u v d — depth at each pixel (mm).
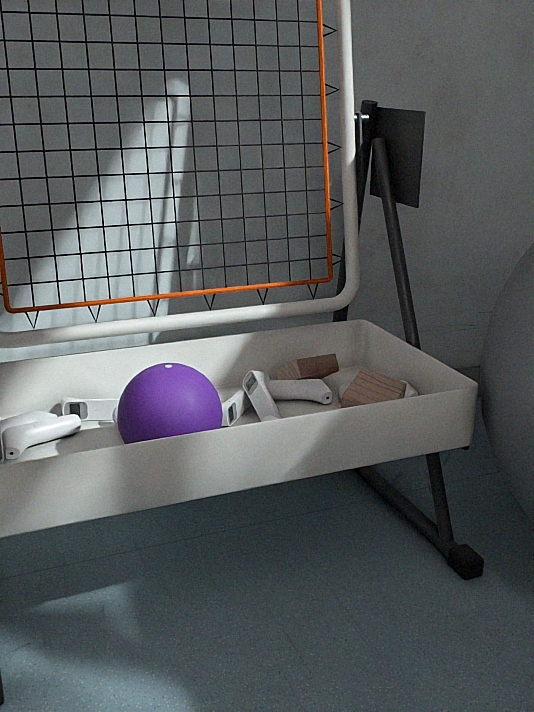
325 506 1680
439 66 1888
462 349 2190
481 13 1886
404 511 1616
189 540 1555
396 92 1867
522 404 1194
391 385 1444
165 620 1330
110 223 1707
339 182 1884
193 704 1155
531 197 2115
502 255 2140
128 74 1624
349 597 1392
